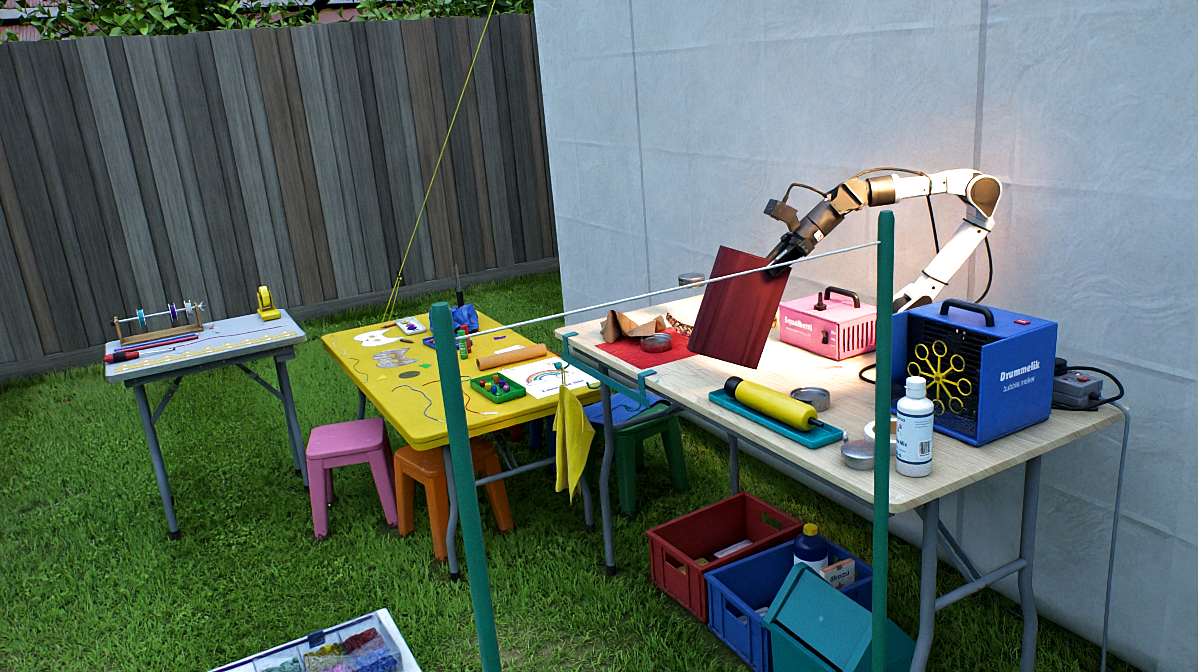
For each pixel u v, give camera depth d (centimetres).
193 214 486.8
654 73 298.4
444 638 231.1
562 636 226.0
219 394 429.4
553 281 590.4
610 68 323.1
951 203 202.5
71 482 341.0
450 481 247.6
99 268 469.5
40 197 449.4
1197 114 152.8
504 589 250.5
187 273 491.0
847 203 172.2
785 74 241.9
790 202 251.5
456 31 534.2
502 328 92.7
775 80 246.0
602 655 219.5
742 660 211.9
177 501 320.9
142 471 343.3
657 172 310.3
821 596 180.0
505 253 581.9
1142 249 166.3
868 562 243.8
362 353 307.9
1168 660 179.5
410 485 277.0
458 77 539.9
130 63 455.2
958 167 198.7
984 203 170.6
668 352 209.1
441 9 632.7
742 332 178.7
